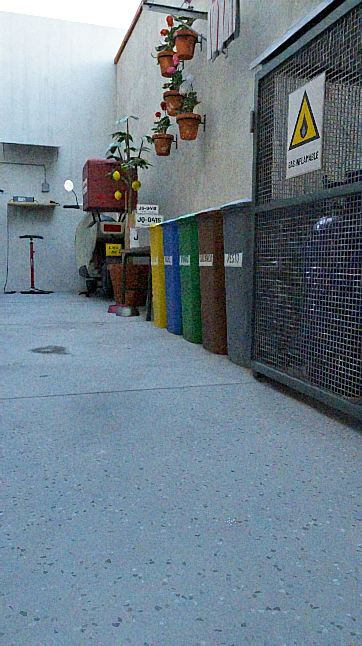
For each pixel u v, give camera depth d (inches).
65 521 26.82
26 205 223.64
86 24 224.84
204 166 125.00
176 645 18.20
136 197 171.37
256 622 19.41
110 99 231.63
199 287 84.40
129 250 135.59
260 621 19.47
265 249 56.95
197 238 83.06
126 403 49.39
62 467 33.86
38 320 118.35
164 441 38.99
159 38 160.94
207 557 23.67
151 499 29.41
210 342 78.07
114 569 22.67
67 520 26.92
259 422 43.90
